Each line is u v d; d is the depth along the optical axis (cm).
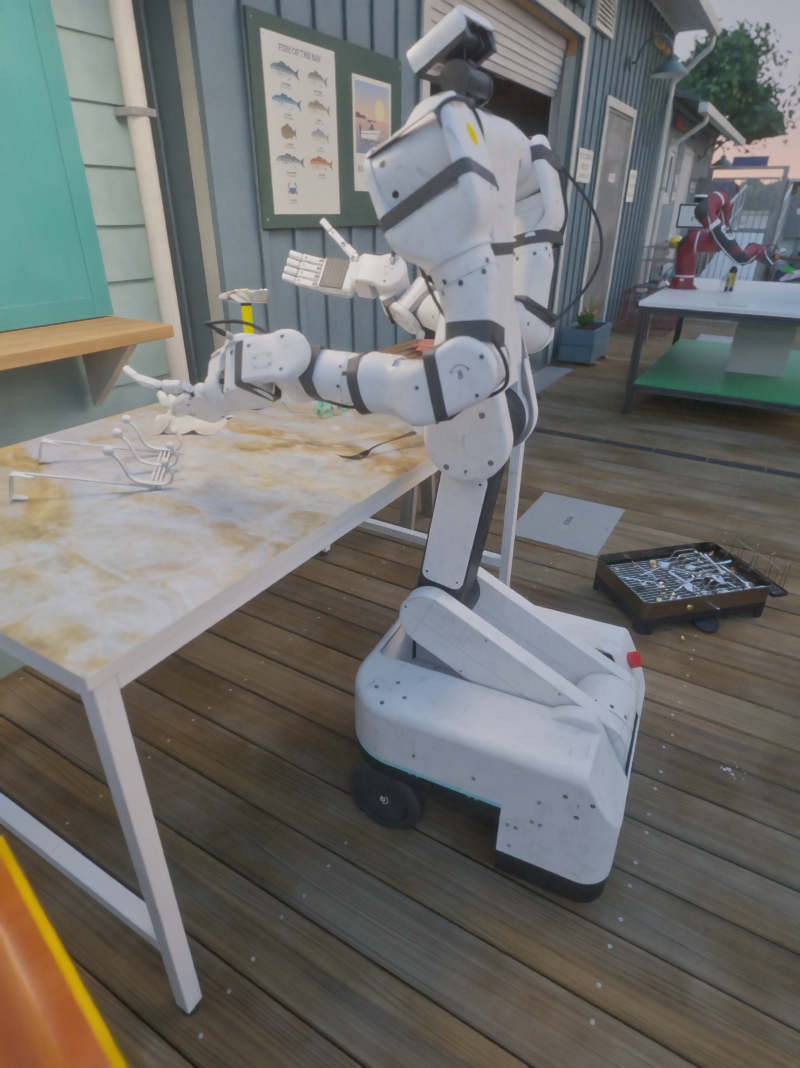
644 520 286.2
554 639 137.3
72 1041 42.3
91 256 174.8
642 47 548.7
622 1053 105.4
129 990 113.2
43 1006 44.1
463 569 125.8
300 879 132.2
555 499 305.1
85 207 170.0
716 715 176.1
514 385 116.9
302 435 146.5
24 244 159.3
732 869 135.0
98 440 142.2
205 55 197.1
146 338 167.6
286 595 228.5
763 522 285.3
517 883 132.8
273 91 219.4
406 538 227.9
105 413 196.2
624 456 361.0
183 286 238.4
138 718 173.2
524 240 113.6
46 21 151.1
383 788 137.5
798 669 194.1
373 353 91.5
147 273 196.3
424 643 133.4
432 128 74.5
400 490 128.5
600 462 351.2
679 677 190.5
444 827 143.5
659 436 392.2
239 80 210.3
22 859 135.7
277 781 154.6
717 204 392.2
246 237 229.6
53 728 169.6
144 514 108.4
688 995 113.3
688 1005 111.8
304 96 232.5
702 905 128.1
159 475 124.1
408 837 141.2
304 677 188.8
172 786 153.1
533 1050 105.7
